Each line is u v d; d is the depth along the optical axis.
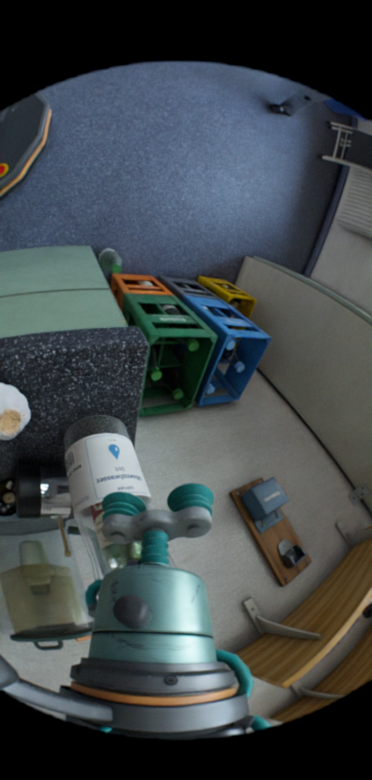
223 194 0.744
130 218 0.720
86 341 0.174
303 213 0.904
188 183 0.667
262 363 1.098
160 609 0.056
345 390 0.702
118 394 0.221
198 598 0.066
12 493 0.240
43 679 0.124
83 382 0.191
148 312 0.755
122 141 0.437
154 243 0.845
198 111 0.367
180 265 0.975
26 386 0.166
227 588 0.398
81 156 0.435
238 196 0.766
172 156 0.547
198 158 0.576
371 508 0.591
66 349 0.162
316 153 0.560
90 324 0.215
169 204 0.724
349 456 0.700
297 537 0.502
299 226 0.972
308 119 0.343
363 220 0.669
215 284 0.964
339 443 0.743
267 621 0.303
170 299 0.728
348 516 0.589
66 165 0.441
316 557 0.473
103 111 0.285
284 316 0.915
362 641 0.205
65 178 0.484
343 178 0.669
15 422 0.144
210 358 0.685
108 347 0.177
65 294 0.267
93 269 0.393
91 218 0.658
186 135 0.472
